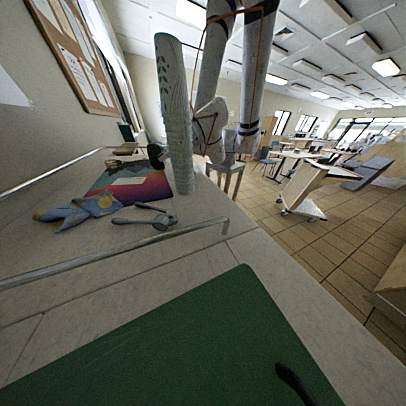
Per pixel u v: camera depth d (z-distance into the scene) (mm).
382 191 2853
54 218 236
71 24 694
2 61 302
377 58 2829
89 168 534
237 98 5241
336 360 118
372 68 3248
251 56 444
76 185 393
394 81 3669
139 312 140
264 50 428
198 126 381
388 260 1236
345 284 1010
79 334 123
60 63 512
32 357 109
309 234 1488
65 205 276
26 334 121
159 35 170
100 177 452
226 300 147
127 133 1225
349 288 986
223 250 217
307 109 7342
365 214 1952
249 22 386
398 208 2193
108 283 162
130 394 93
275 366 107
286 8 1831
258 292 156
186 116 240
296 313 147
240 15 1996
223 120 401
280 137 7946
